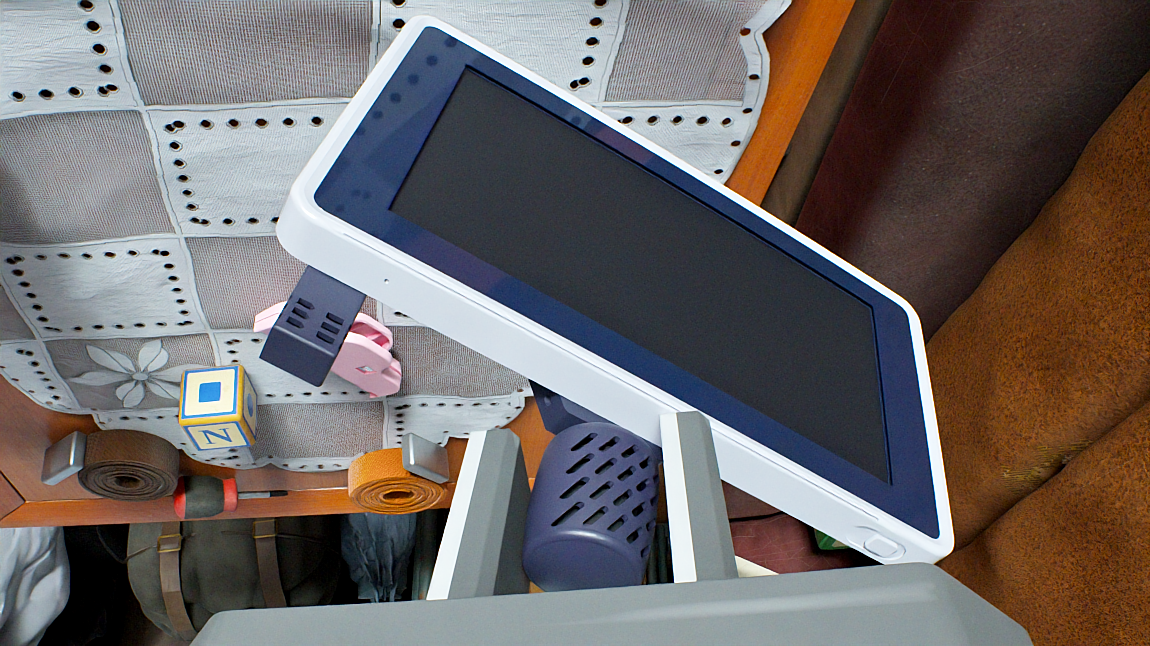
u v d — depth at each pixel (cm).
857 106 77.3
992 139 68.9
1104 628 65.9
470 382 67.3
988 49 61.4
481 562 14.0
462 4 39.1
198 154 44.7
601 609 11.1
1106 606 65.5
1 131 42.2
